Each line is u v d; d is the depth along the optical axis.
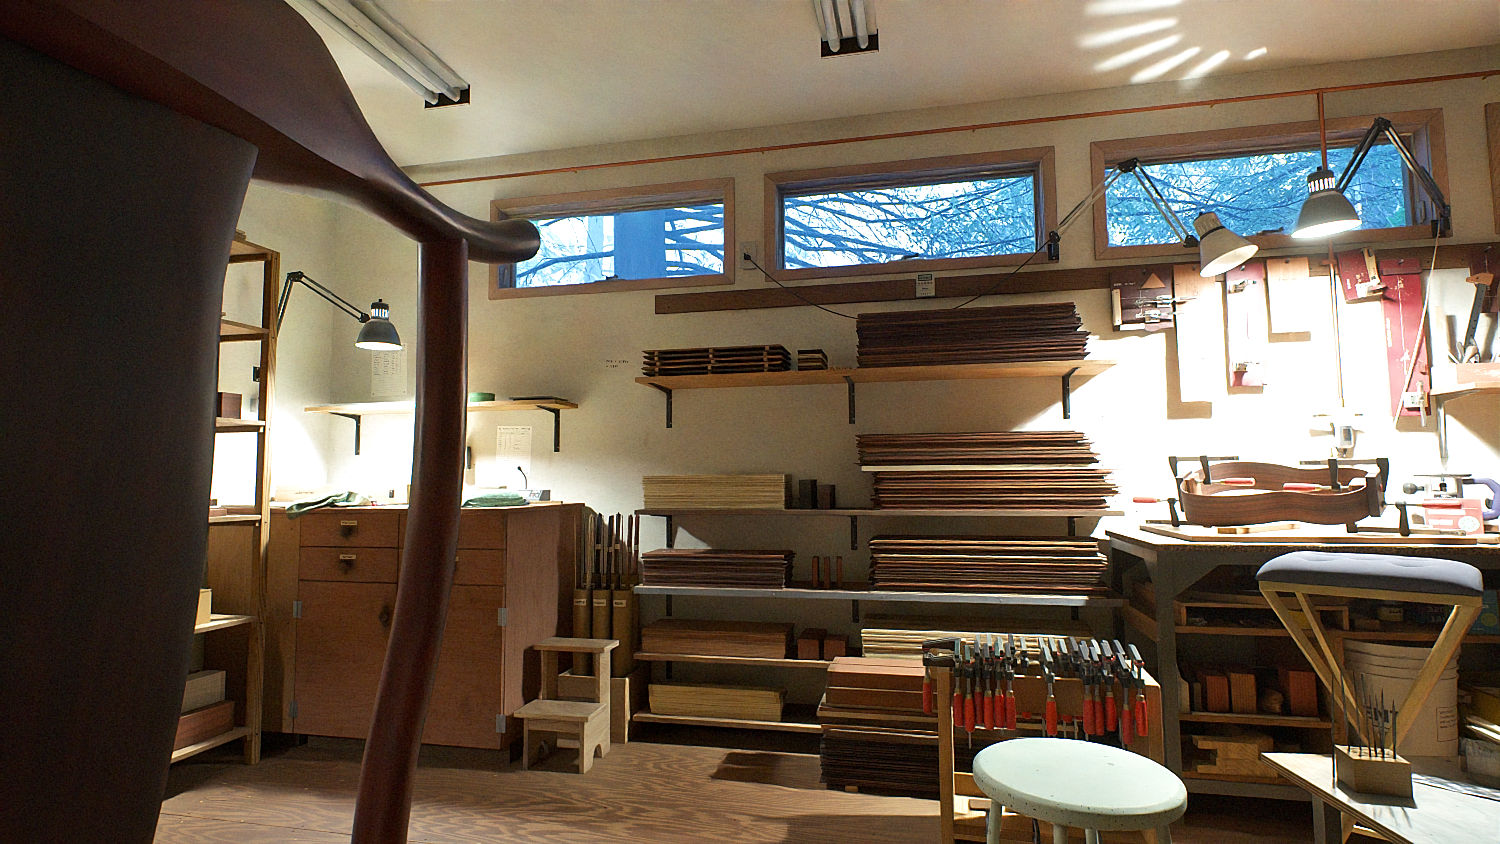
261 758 2.774
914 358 2.792
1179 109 2.907
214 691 2.680
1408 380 2.638
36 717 0.234
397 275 3.625
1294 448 2.737
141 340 0.254
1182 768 2.222
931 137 3.109
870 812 2.290
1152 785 1.336
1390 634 2.117
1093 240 2.941
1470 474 2.482
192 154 0.272
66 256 0.233
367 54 2.575
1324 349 2.739
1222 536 2.254
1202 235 2.521
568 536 3.188
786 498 2.922
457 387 0.461
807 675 3.061
